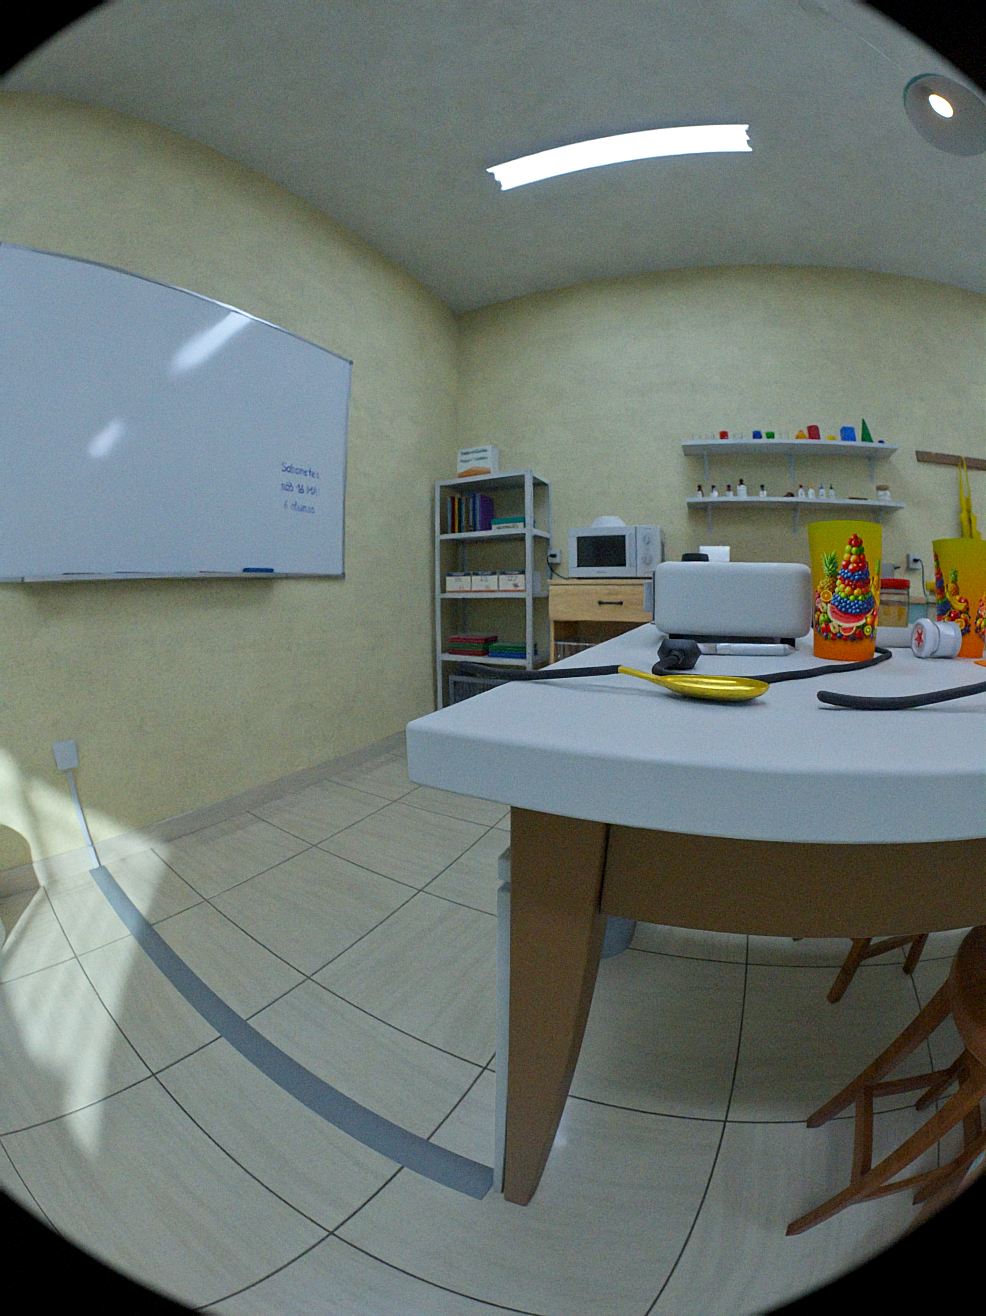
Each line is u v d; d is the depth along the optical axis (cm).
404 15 44.0
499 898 24.5
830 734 15.3
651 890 19.5
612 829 20.3
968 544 28.4
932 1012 20.9
